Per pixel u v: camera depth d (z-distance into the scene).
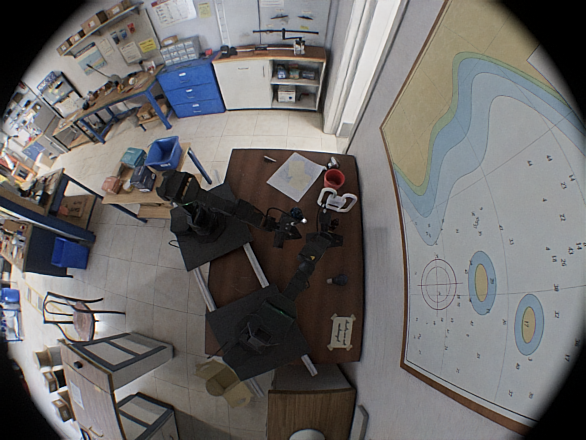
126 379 0.759
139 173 1.077
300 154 1.081
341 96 1.670
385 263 0.703
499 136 0.186
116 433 0.440
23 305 1.150
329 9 1.130
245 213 0.627
